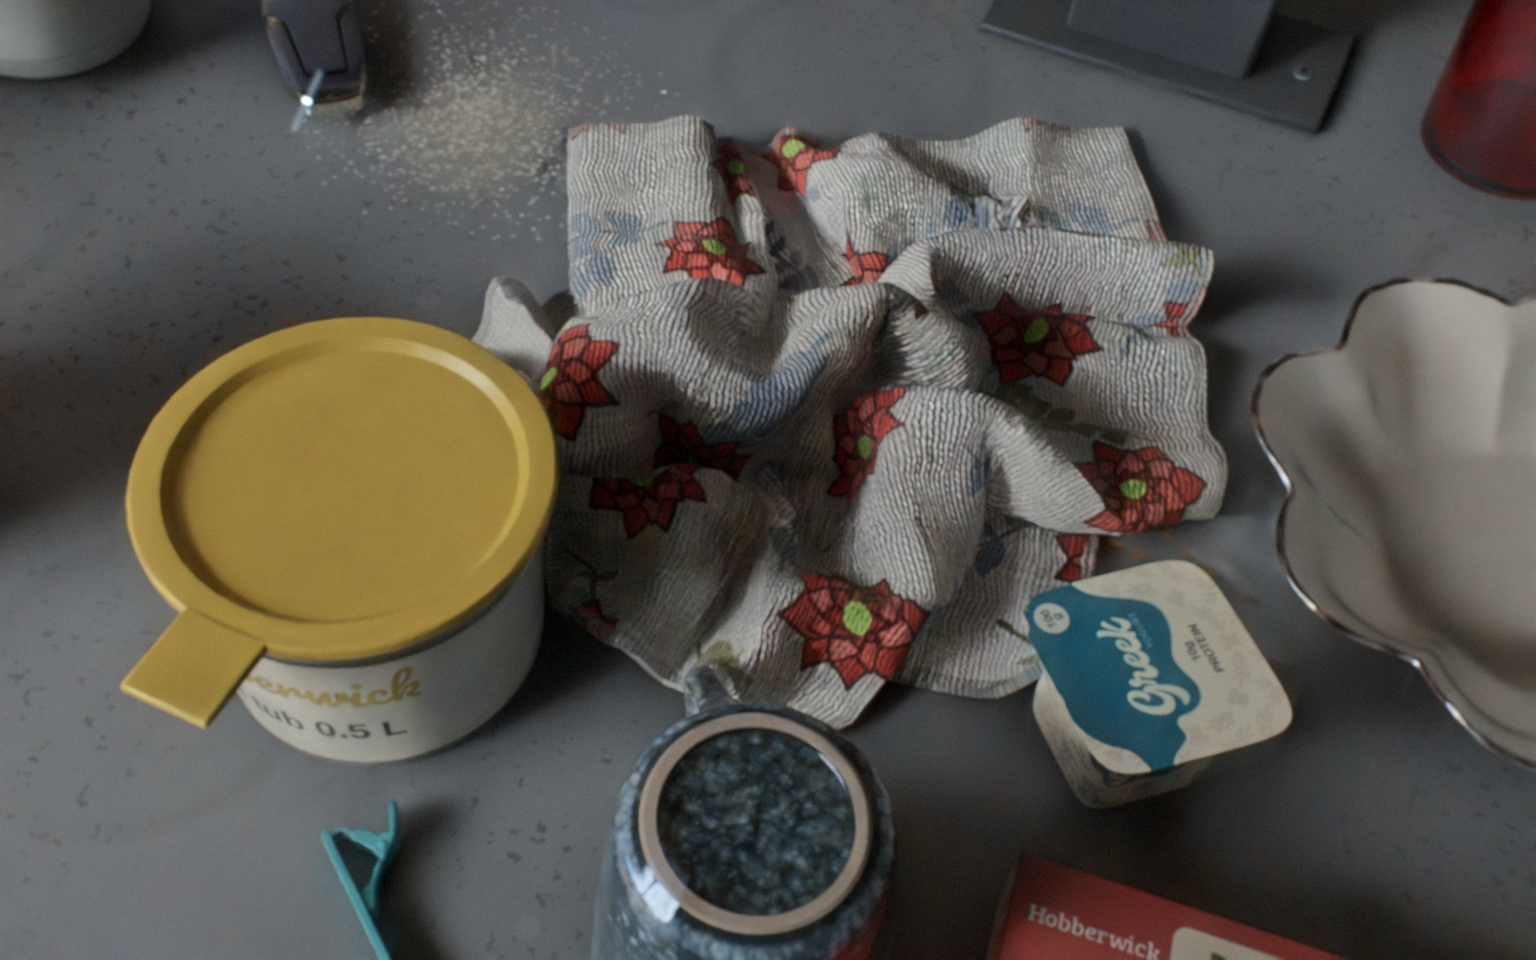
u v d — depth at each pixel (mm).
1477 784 508
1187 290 596
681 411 530
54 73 653
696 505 512
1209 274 594
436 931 465
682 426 536
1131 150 673
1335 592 514
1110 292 600
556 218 636
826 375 533
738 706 410
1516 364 569
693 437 534
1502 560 546
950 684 514
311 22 672
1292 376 544
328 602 430
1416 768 511
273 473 454
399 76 680
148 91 666
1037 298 601
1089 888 445
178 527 442
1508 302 566
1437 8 732
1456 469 568
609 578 520
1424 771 510
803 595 498
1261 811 499
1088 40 705
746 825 390
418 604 427
